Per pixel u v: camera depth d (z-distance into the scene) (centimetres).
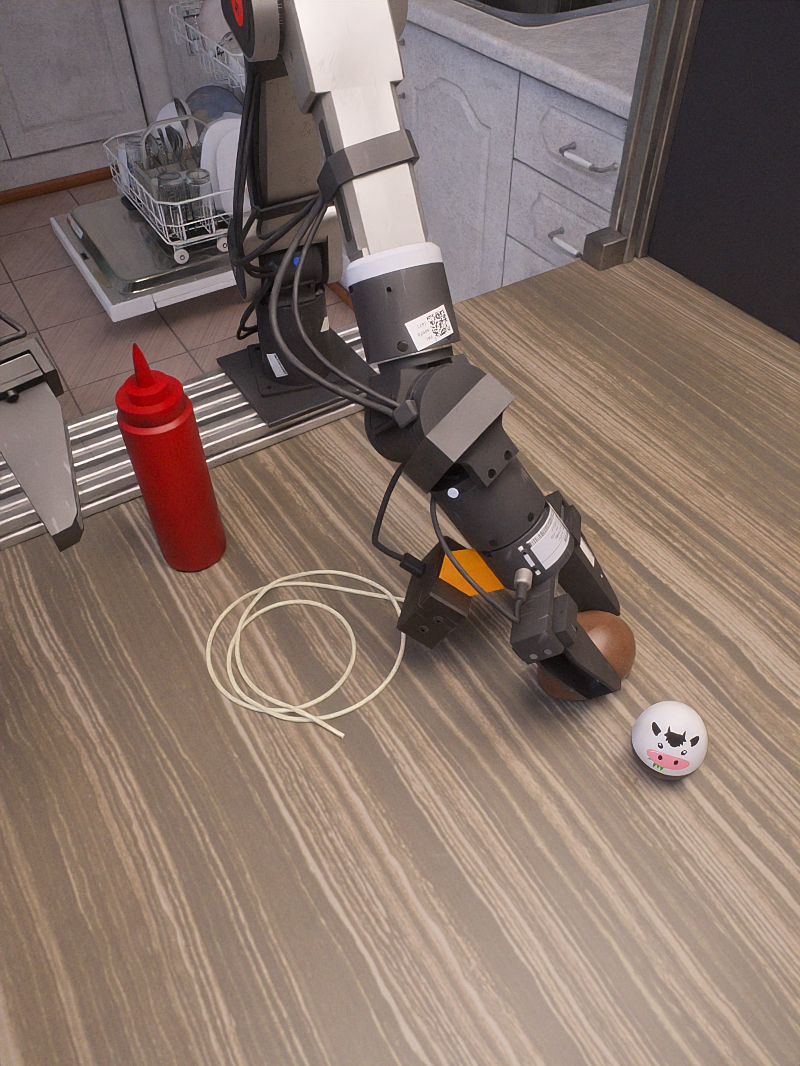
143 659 62.2
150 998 46.1
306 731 57.7
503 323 94.0
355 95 43.8
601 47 124.3
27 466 37.2
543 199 138.1
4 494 71.5
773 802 53.5
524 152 137.4
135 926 48.8
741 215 90.0
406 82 159.8
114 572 68.4
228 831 52.7
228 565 68.7
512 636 49.4
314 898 49.7
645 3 139.6
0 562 69.4
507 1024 44.9
